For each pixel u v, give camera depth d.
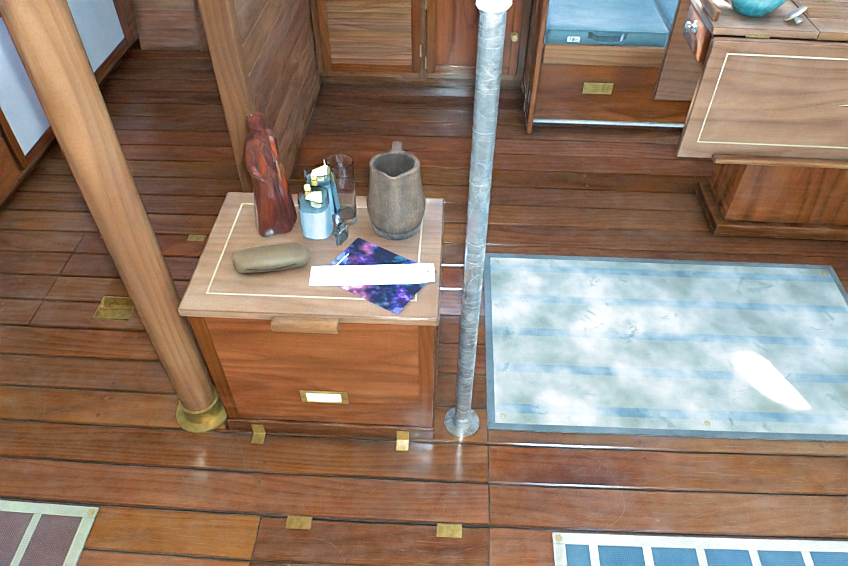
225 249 1.434
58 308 1.950
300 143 2.548
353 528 1.471
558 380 1.759
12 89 2.216
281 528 1.470
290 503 1.513
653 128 2.649
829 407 1.692
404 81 2.885
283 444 1.624
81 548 1.427
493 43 0.924
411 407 1.544
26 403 1.706
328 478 1.559
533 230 2.204
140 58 3.113
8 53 2.185
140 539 1.449
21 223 2.234
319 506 1.508
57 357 1.818
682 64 2.046
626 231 2.201
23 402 1.708
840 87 1.718
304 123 2.603
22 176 2.318
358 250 1.430
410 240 1.455
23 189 2.374
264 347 1.407
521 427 1.655
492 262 2.087
